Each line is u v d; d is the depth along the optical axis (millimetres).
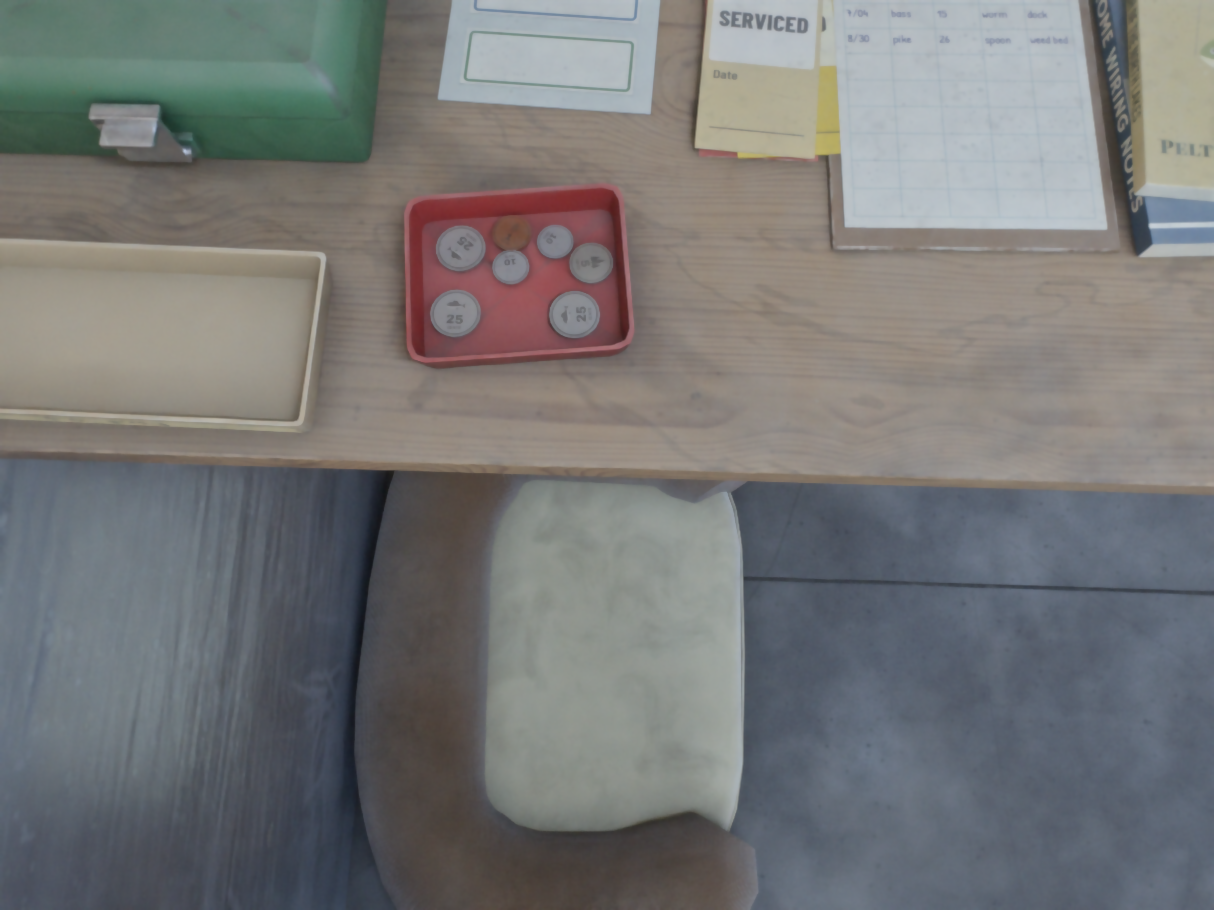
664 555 1275
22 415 412
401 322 441
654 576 1270
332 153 454
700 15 482
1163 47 446
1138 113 441
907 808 1258
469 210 446
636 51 476
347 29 422
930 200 450
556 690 1247
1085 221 447
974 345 436
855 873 1239
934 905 1228
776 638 1315
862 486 1368
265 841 939
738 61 468
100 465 623
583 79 472
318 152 454
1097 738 1278
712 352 436
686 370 434
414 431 428
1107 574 1333
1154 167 430
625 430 427
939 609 1323
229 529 831
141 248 428
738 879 1099
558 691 1246
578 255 443
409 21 483
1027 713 1287
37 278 446
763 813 1258
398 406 431
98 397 431
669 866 1093
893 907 1228
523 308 440
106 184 461
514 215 452
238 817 870
